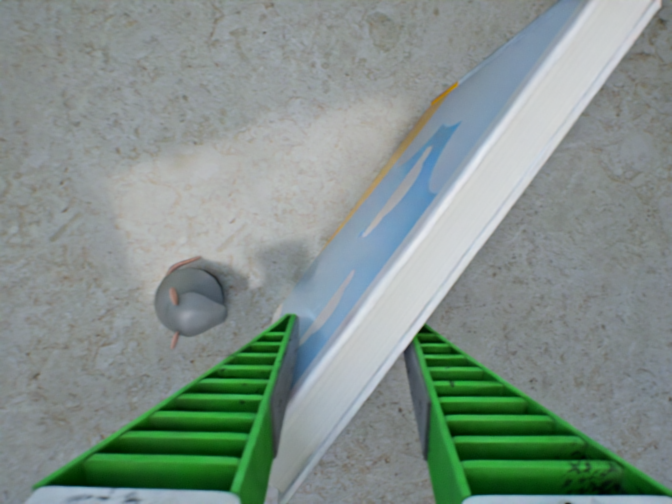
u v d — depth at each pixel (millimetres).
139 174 339
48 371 346
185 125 339
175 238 346
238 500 85
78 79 330
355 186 354
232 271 351
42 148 331
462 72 354
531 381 381
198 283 308
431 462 114
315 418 146
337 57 344
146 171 339
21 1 321
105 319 346
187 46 334
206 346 355
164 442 101
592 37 143
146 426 108
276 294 356
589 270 377
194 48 335
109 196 339
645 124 370
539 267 373
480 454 100
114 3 327
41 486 85
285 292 356
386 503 379
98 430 353
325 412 146
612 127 368
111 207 339
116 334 348
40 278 339
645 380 391
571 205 371
